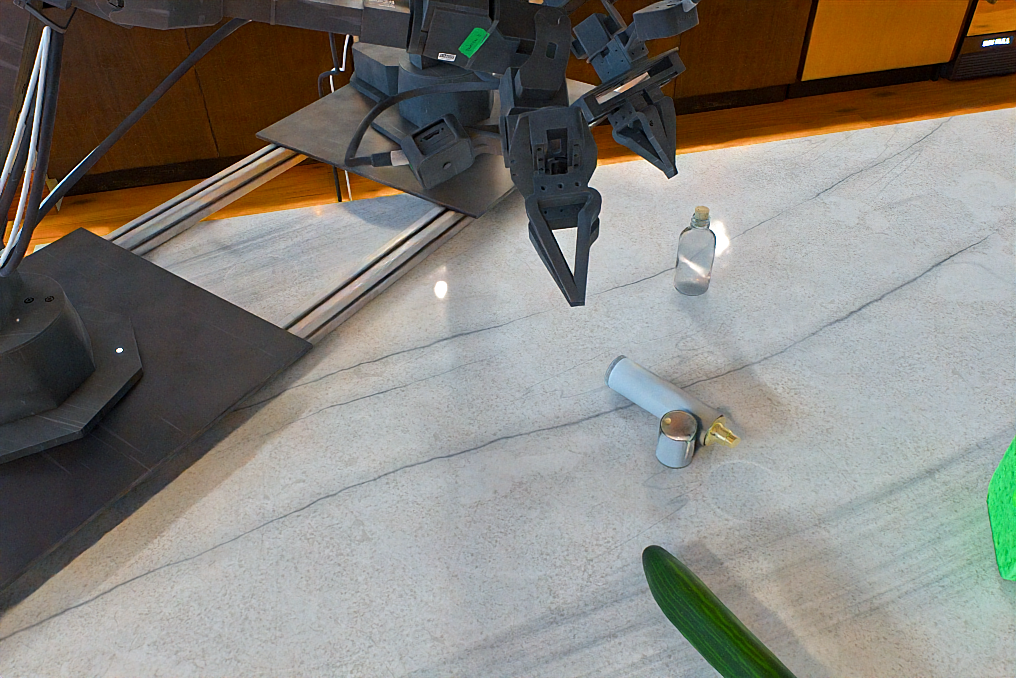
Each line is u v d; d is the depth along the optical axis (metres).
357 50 1.243
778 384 0.829
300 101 2.682
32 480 0.712
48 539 0.666
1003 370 0.837
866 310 0.911
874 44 3.027
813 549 0.686
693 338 0.883
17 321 0.741
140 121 2.607
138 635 0.642
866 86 3.219
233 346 0.834
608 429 0.790
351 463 0.766
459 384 0.839
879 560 0.677
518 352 0.873
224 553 0.696
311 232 1.048
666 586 0.628
